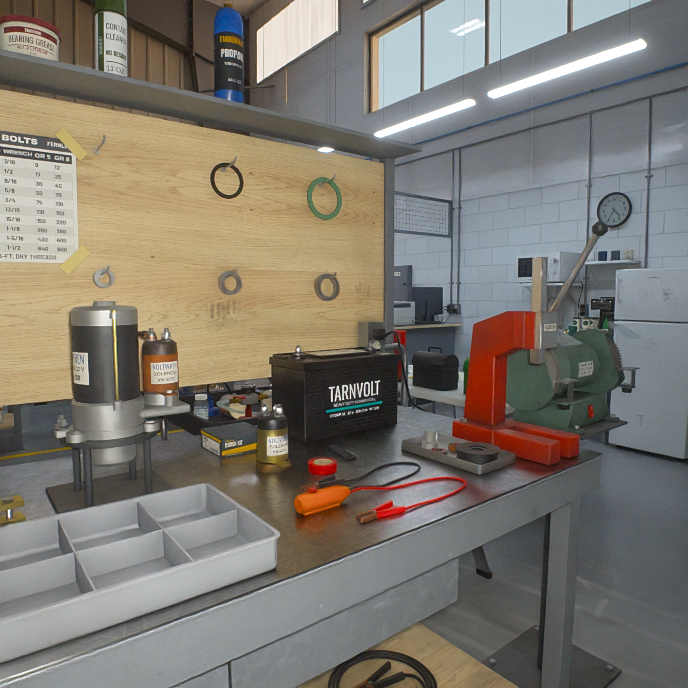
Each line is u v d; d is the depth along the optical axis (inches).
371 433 55.65
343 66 310.16
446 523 34.93
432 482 40.97
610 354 67.75
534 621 79.75
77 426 35.39
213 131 52.49
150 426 37.28
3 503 30.72
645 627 77.48
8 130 41.63
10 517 31.11
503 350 49.37
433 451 46.34
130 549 27.67
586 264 193.28
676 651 71.76
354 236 64.60
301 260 60.08
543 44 208.20
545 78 150.60
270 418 43.02
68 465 44.65
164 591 23.98
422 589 38.44
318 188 60.83
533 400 59.46
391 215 67.66
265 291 57.48
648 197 180.15
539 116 212.11
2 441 178.31
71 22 331.54
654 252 180.53
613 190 190.47
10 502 30.89
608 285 194.12
